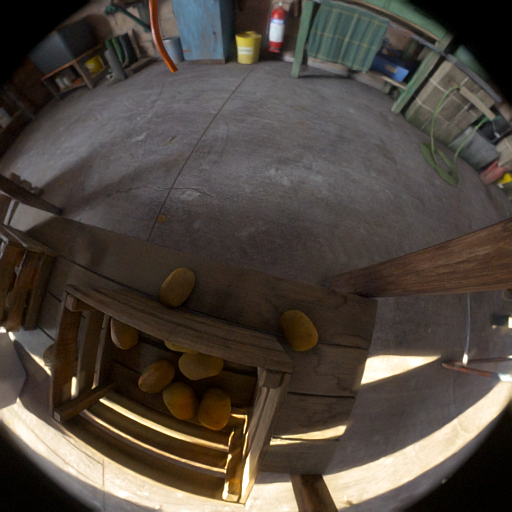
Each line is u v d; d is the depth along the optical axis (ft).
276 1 1.999
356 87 3.439
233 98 2.899
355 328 1.112
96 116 2.961
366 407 1.496
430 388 1.485
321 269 1.967
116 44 2.839
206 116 2.701
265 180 2.279
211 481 0.467
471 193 2.561
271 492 1.144
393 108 3.091
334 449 0.836
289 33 2.853
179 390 0.836
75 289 0.623
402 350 1.682
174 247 2.010
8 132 2.976
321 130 2.648
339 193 2.260
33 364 1.436
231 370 1.028
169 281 0.994
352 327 1.115
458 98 1.724
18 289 0.811
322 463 0.799
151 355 1.013
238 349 0.634
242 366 1.016
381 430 1.372
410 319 1.791
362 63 2.237
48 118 3.377
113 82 3.531
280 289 1.187
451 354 1.603
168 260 1.228
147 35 2.994
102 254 1.230
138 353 1.010
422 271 0.639
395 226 2.153
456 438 1.093
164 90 3.113
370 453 1.270
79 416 0.532
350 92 3.277
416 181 2.450
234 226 2.089
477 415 1.154
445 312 1.796
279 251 2.016
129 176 2.313
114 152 2.491
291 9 2.148
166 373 0.847
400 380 1.568
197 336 0.664
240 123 2.632
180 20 2.189
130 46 3.099
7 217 2.169
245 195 2.208
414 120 2.939
